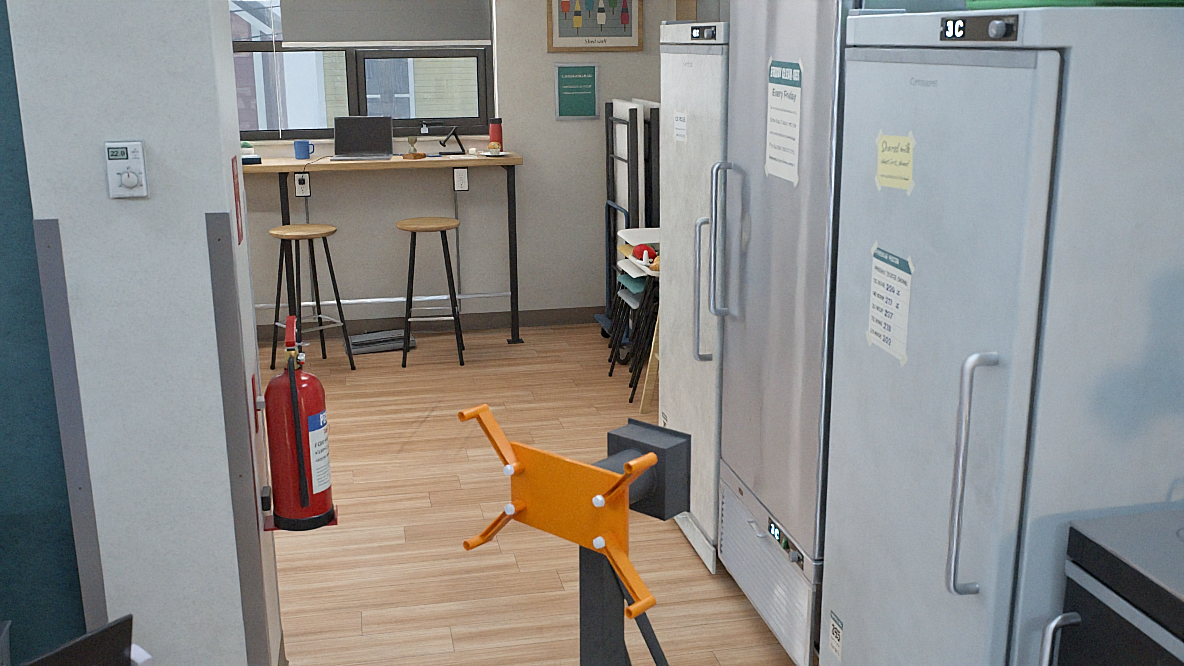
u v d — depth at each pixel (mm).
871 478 2438
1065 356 1899
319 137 6521
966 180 1987
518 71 6561
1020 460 1933
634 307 5424
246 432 2629
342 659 3224
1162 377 1948
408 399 5553
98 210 2449
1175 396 1962
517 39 6517
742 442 3270
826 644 2738
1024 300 1860
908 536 2284
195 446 2615
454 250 6739
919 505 2230
